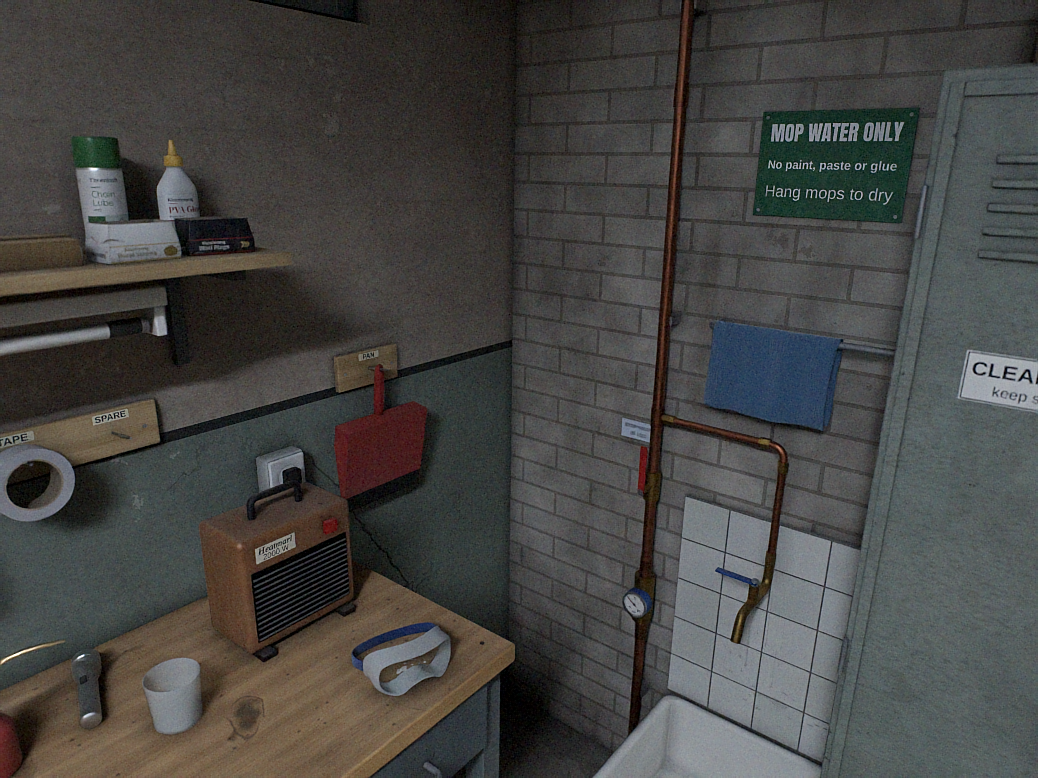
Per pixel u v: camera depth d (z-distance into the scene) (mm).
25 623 1227
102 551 1308
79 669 1211
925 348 1017
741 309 1690
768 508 1760
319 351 1602
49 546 1234
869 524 1121
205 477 1442
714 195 1669
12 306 952
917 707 1138
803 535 1704
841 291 1543
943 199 961
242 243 1163
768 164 1574
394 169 1669
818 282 1569
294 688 1232
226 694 1215
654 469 1867
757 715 1894
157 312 1115
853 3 1409
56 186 1137
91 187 1095
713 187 1666
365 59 1547
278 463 1516
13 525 1183
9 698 1194
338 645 1345
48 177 1126
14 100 1071
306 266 1532
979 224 945
